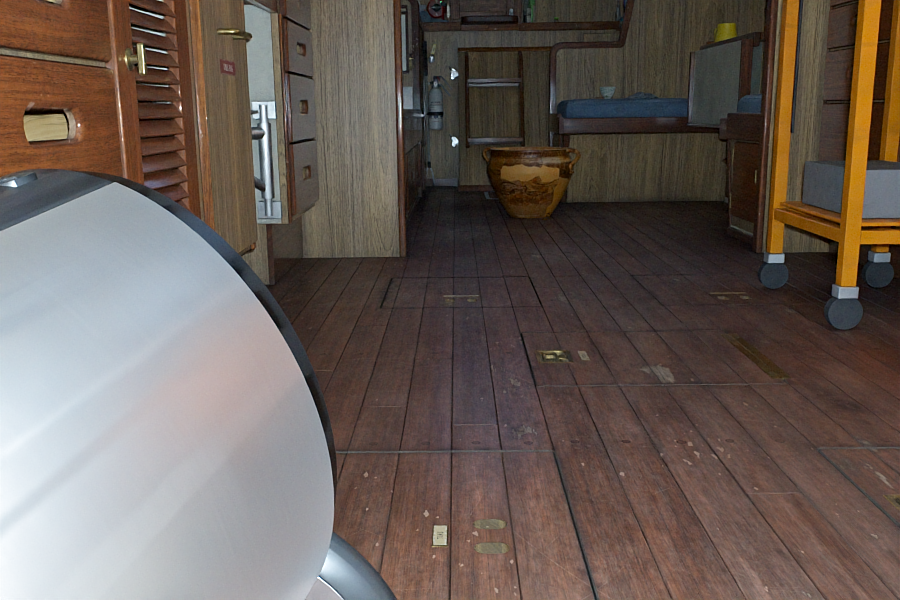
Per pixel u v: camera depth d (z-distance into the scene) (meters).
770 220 2.175
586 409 1.335
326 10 2.609
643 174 4.240
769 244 2.184
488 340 1.743
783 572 0.860
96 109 1.033
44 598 0.292
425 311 2.003
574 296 2.142
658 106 4.122
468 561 0.890
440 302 2.097
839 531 0.942
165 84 1.416
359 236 2.752
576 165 4.223
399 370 1.549
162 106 1.292
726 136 3.094
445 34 5.173
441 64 5.210
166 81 1.282
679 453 1.160
